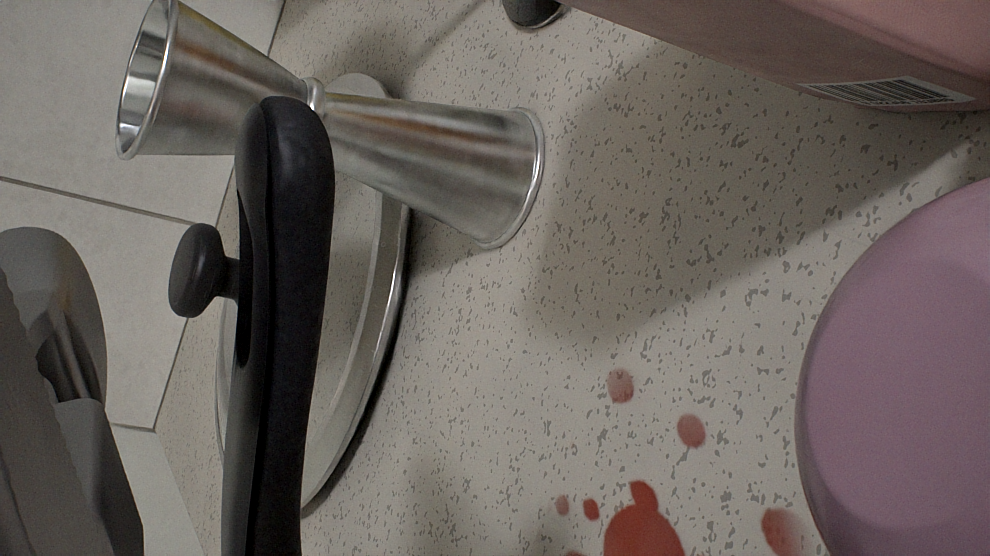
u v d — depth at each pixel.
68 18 0.587
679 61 0.305
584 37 0.349
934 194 0.225
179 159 0.628
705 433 0.266
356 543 0.410
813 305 0.246
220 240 0.460
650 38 0.319
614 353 0.303
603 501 0.293
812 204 0.252
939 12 0.194
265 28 0.624
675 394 0.278
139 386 0.656
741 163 0.275
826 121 0.254
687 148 0.294
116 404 0.655
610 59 0.334
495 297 0.362
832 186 0.248
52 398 0.138
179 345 0.658
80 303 0.161
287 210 0.138
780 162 0.264
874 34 0.191
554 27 0.367
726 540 0.253
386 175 0.345
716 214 0.279
